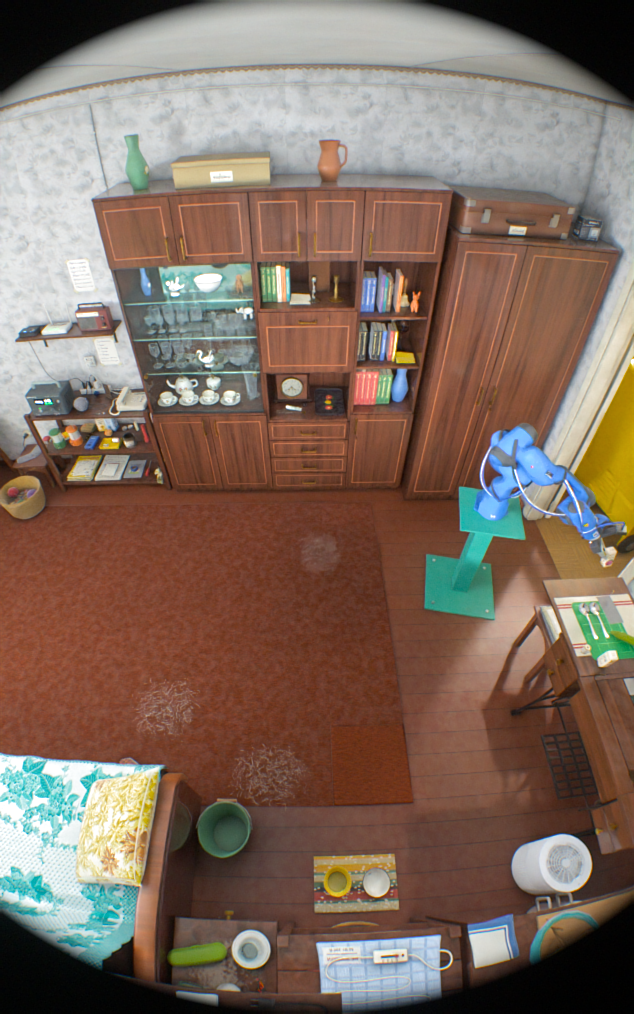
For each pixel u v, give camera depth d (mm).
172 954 1314
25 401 3427
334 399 3252
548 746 2259
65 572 3070
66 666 2585
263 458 3325
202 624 2796
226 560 3145
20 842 1593
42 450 3318
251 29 789
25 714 2371
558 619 1970
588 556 3151
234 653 2661
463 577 2837
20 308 2875
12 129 2079
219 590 2971
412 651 2670
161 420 3064
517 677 2540
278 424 3103
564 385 2738
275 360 2750
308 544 3242
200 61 1537
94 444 3385
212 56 1368
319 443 3230
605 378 2491
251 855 1940
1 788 1738
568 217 2110
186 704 2445
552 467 1817
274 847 1965
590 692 1726
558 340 2516
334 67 1988
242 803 2098
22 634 2725
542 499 3236
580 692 1823
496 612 2848
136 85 2004
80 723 2352
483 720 2374
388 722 2376
